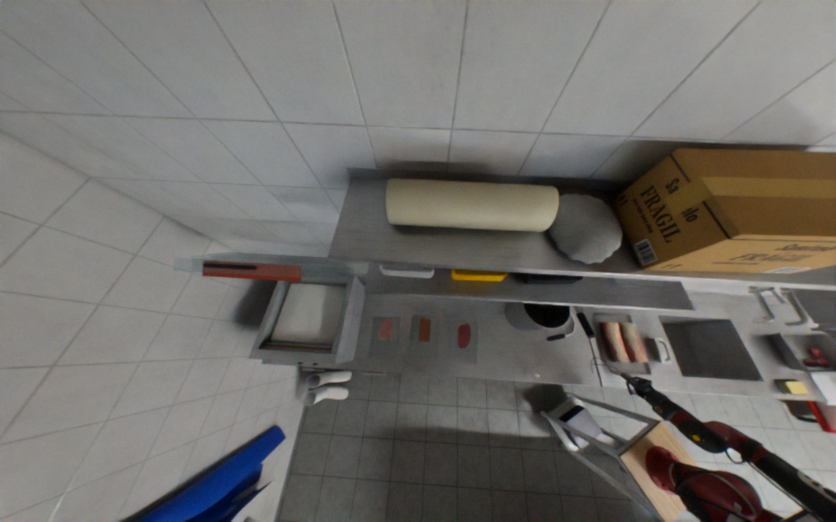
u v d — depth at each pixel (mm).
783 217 327
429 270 734
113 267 703
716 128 399
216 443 1095
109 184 672
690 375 1337
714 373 1417
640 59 315
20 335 548
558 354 1270
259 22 304
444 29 298
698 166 376
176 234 871
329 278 1162
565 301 743
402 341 1301
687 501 802
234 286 1145
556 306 1198
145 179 639
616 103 371
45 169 570
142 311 780
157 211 807
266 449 1332
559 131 424
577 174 521
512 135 438
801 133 397
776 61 306
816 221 324
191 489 932
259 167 565
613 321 1353
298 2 283
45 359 586
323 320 1118
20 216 539
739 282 456
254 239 988
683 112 377
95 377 678
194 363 967
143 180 644
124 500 762
